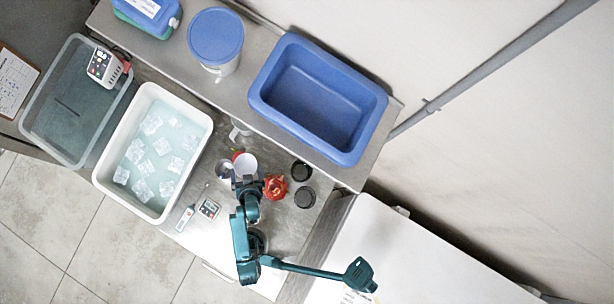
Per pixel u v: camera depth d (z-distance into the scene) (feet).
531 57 2.045
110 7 3.353
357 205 5.789
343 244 5.689
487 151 3.346
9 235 7.698
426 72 2.802
